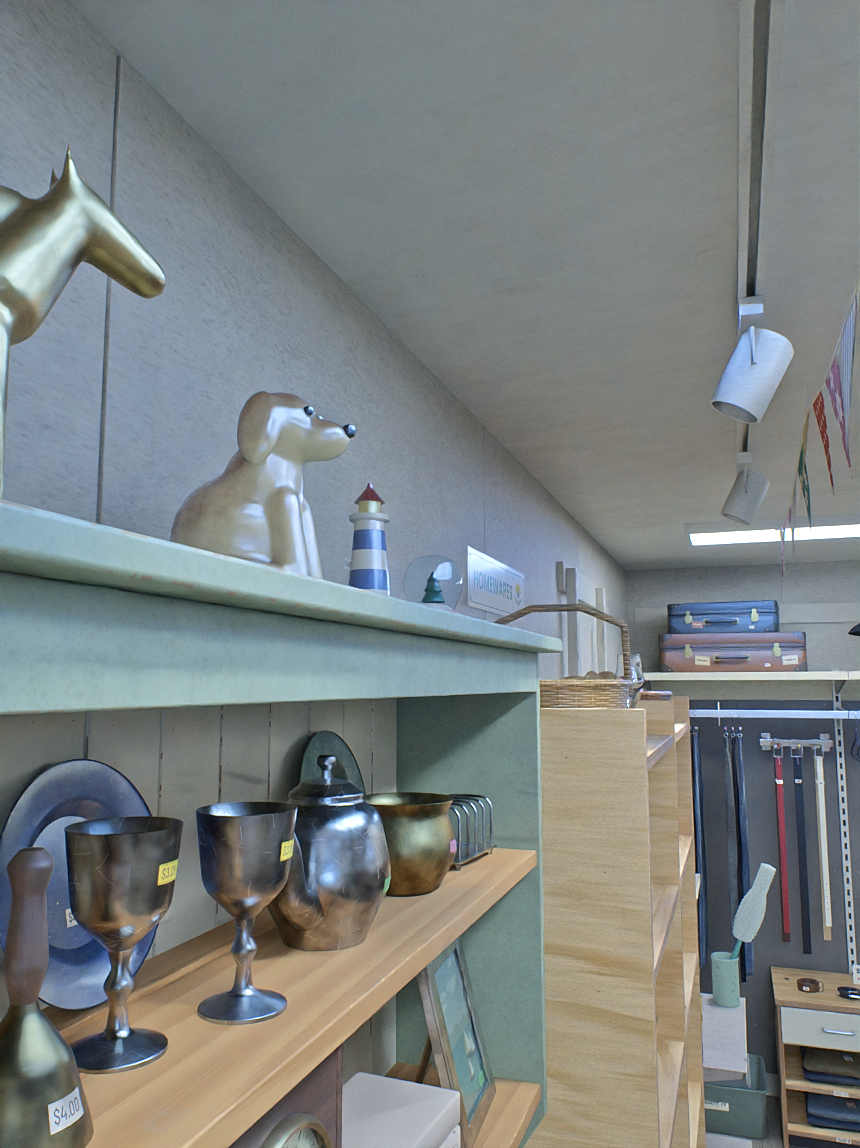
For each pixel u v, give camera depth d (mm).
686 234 1096
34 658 344
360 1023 626
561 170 959
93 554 335
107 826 580
